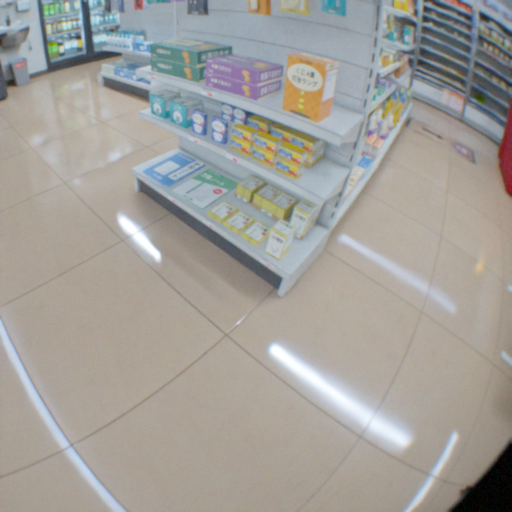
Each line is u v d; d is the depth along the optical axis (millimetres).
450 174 1553
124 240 1311
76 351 889
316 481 445
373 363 718
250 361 826
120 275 1153
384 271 1024
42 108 2803
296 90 756
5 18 3303
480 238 1009
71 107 2746
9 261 1222
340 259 1119
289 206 1108
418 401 527
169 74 1145
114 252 1255
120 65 3042
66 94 3109
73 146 2075
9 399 727
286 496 431
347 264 1091
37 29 3659
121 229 1369
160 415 707
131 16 2861
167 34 2586
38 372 818
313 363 780
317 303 967
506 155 1383
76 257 1238
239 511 422
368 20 652
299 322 916
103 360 863
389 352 730
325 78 670
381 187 1498
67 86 3373
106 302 1051
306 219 990
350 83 797
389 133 1658
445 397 473
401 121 1956
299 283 1052
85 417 701
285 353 830
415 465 314
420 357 663
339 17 724
